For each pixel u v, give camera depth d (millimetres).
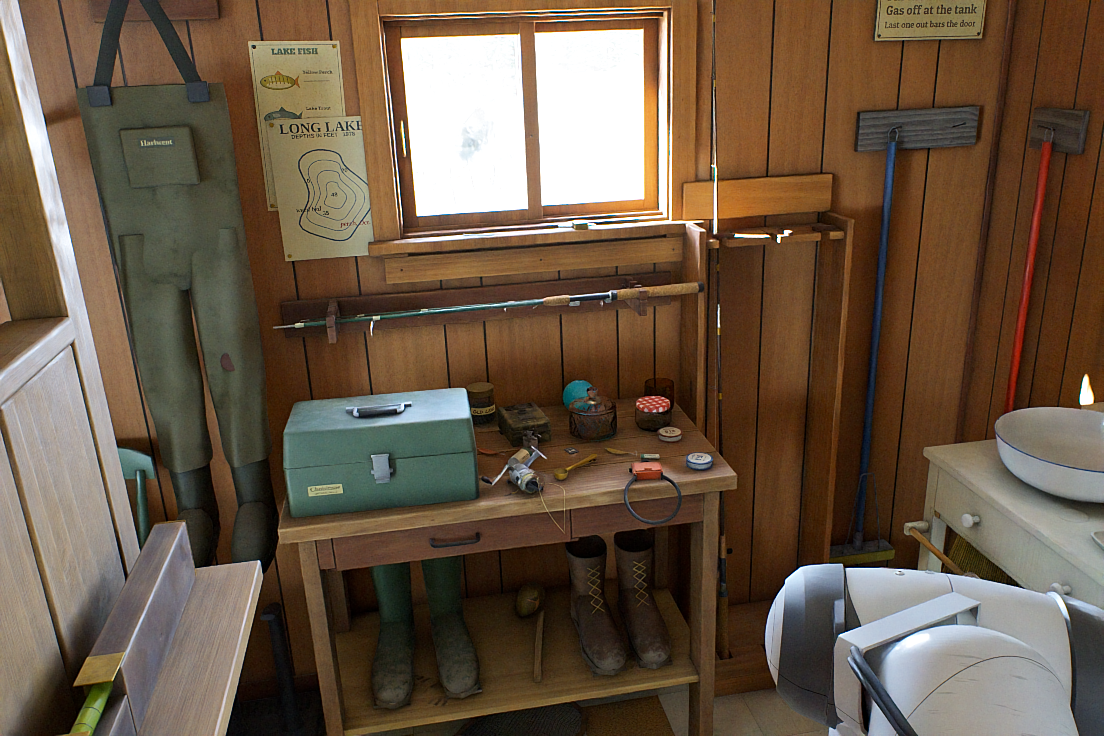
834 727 536
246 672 2506
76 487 642
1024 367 2378
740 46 2191
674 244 2299
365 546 1900
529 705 2126
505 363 2348
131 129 1807
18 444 556
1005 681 443
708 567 2079
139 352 1971
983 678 445
